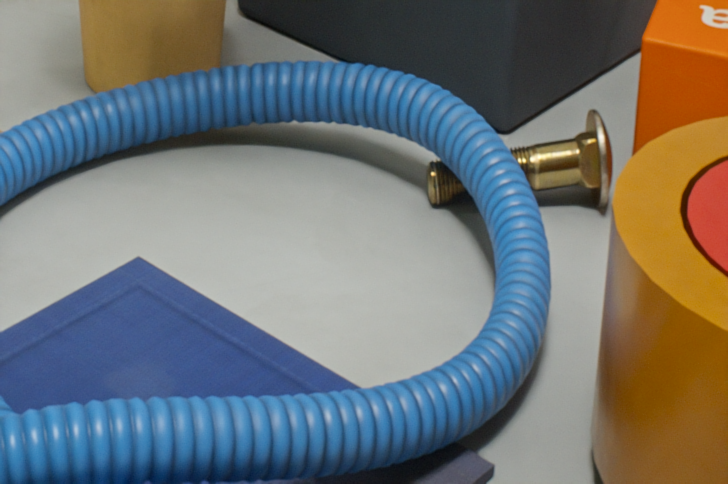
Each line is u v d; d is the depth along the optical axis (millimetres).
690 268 408
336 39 637
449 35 602
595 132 551
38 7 669
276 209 552
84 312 495
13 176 542
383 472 440
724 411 391
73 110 564
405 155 584
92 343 483
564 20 607
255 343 486
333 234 541
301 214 550
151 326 491
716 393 391
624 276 417
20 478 391
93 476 396
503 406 459
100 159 575
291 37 655
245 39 652
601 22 626
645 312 408
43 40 646
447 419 438
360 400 424
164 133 577
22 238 533
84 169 569
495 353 456
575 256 534
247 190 562
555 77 610
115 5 595
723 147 458
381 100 562
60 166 559
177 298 503
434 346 493
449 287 518
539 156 552
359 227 545
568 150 553
